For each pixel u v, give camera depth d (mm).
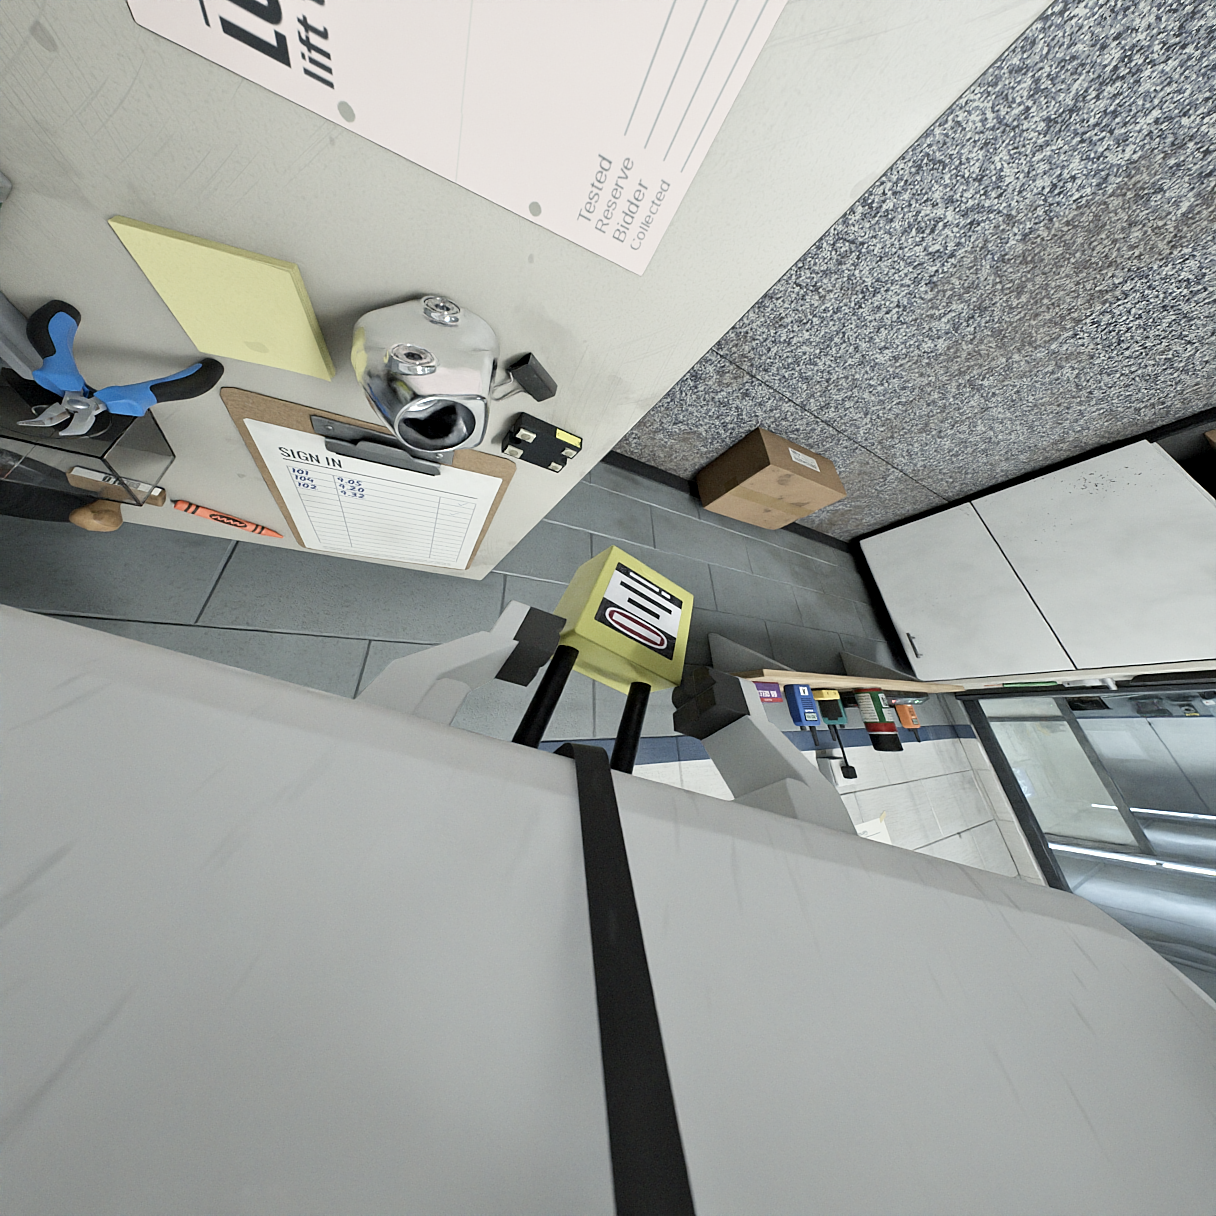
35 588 491
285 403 305
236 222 198
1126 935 66
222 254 204
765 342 904
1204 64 526
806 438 1215
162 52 148
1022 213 679
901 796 1254
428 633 715
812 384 1019
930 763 1436
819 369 976
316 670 604
